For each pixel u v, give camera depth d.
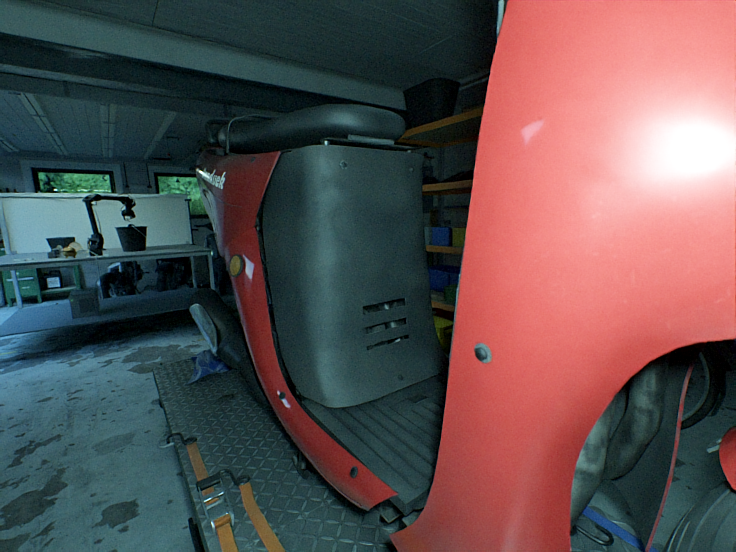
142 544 1.315
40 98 2.958
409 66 3.320
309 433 0.587
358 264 0.655
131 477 1.660
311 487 0.830
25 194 3.931
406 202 0.707
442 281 2.850
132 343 3.469
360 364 0.663
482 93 4.131
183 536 1.344
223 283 5.423
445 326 2.647
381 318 0.699
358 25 2.577
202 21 2.468
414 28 2.636
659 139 0.161
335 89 3.482
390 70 3.401
